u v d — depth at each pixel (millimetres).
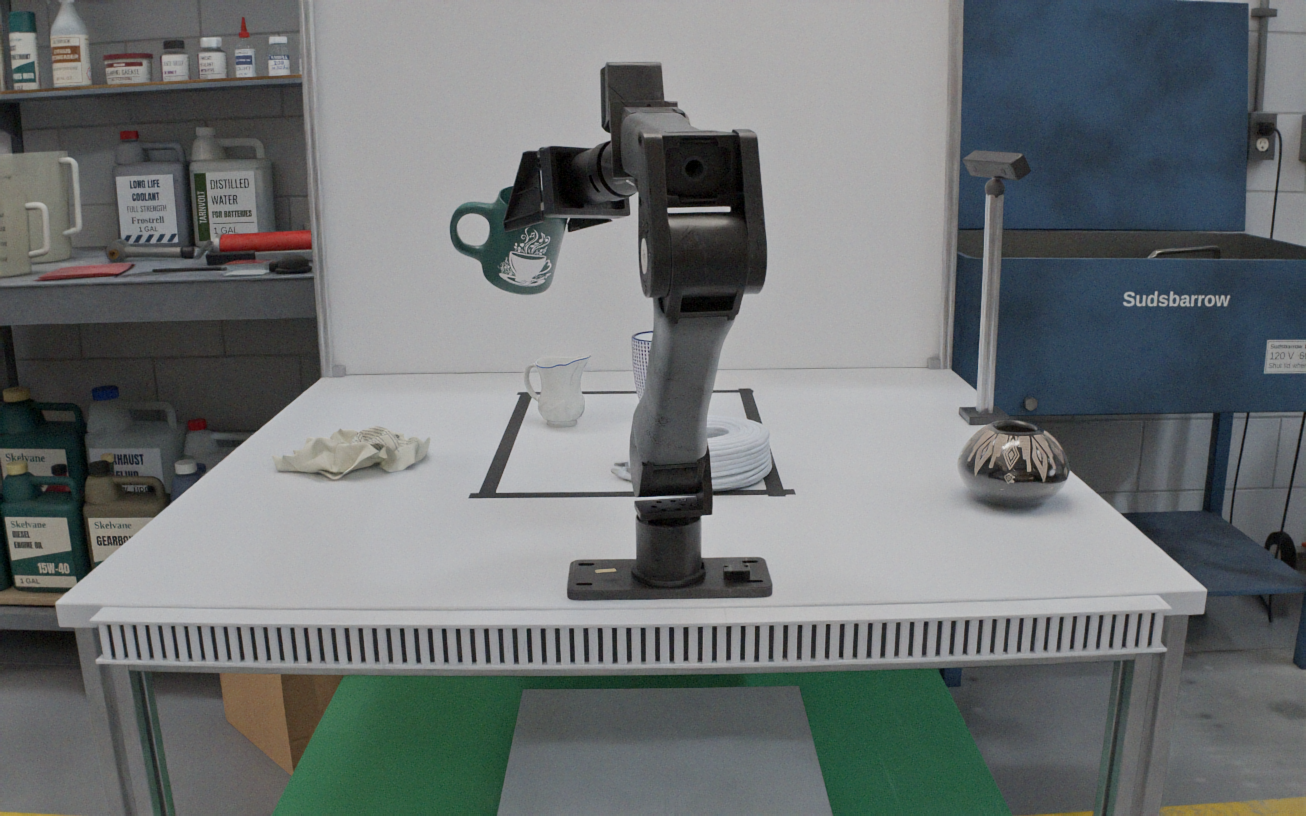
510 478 1390
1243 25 2672
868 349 1958
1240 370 2253
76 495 2431
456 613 1017
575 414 1608
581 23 1830
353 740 1794
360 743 1785
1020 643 1004
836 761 1721
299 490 1351
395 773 1700
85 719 2295
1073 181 2728
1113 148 2716
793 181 1891
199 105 2784
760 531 1202
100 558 2420
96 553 2417
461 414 1693
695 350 903
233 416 2977
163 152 2812
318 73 1847
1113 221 2740
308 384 2956
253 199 2691
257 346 2932
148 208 2695
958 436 1541
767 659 1003
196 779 2087
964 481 1267
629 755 1565
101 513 2396
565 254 1920
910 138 1873
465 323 1948
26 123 2791
